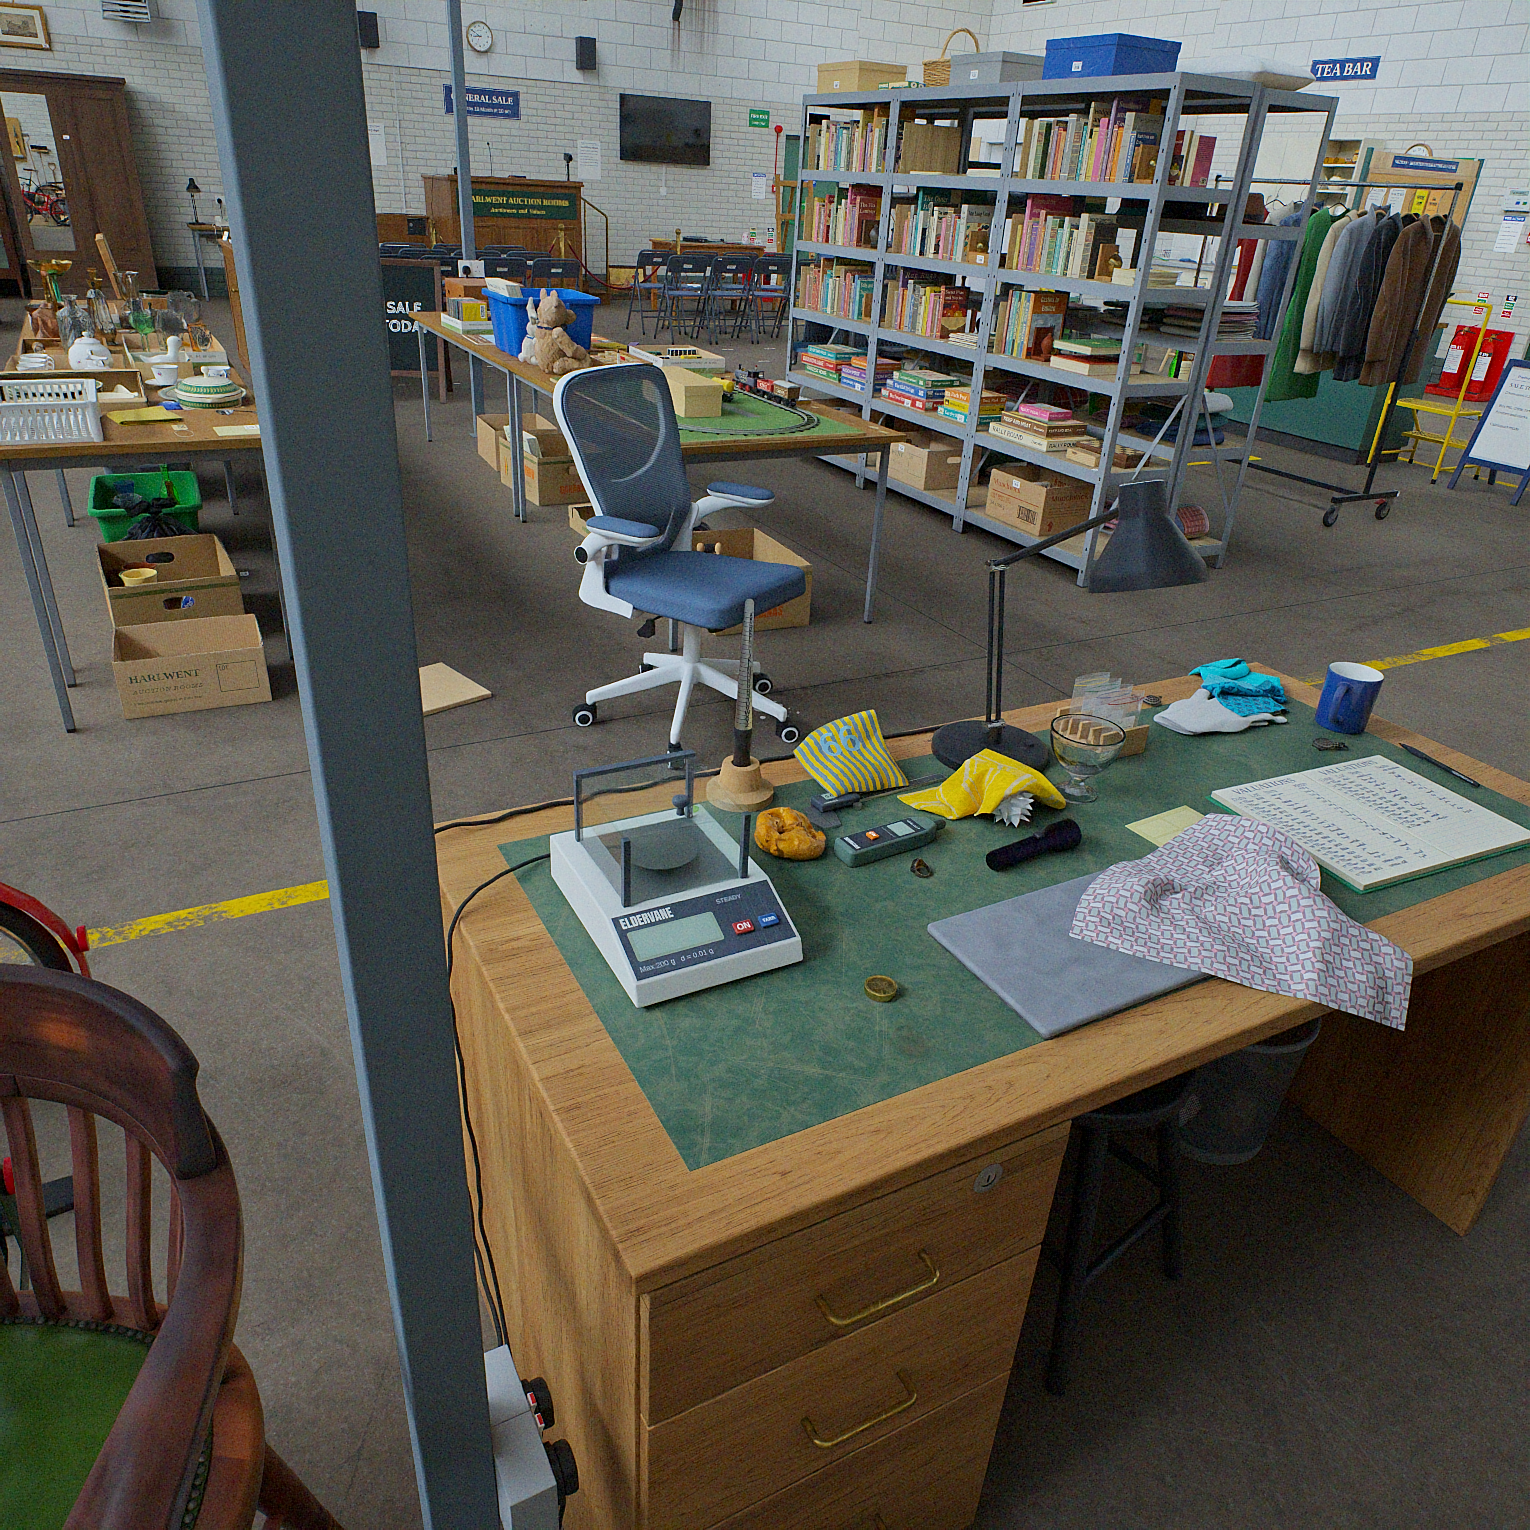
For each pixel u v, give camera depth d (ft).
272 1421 4.883
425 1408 2.970
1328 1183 6.404
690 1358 3.051
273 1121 6.392
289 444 1.809
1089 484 16.995
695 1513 3.419
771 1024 3.612
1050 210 16.095
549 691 11.838
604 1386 3.424
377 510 1.918
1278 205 39.040
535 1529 3.204
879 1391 3.634
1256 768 5.457
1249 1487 4.857
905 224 18.393
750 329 37.536
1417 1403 5.243
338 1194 5.967
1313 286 19.398
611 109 45.148
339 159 1.673
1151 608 15.330
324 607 1.947
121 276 16.813
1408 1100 6.256
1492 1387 5.335
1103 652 13.738
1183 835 4.822
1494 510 21.694
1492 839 4.873
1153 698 6.064
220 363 14.500
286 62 1.593
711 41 45.810
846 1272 3.234
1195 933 4.088
